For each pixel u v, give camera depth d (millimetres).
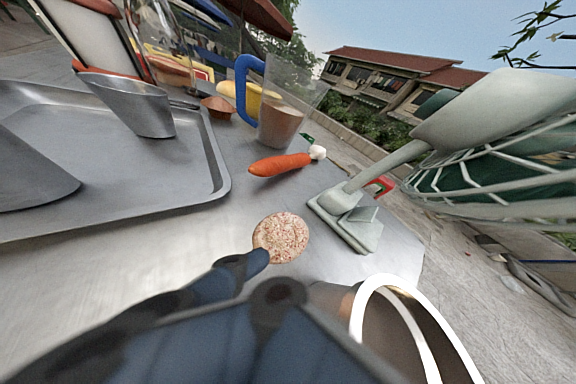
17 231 74
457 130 83
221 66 3425
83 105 195
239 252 127
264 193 198
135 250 102
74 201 110
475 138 79
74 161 134
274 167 165
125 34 212
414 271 189
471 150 84
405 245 226
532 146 74
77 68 213
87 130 168
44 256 85
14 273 76
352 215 191
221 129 302
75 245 93
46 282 78
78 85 233
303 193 233
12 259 80
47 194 98
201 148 223
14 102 156
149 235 112
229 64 3349
